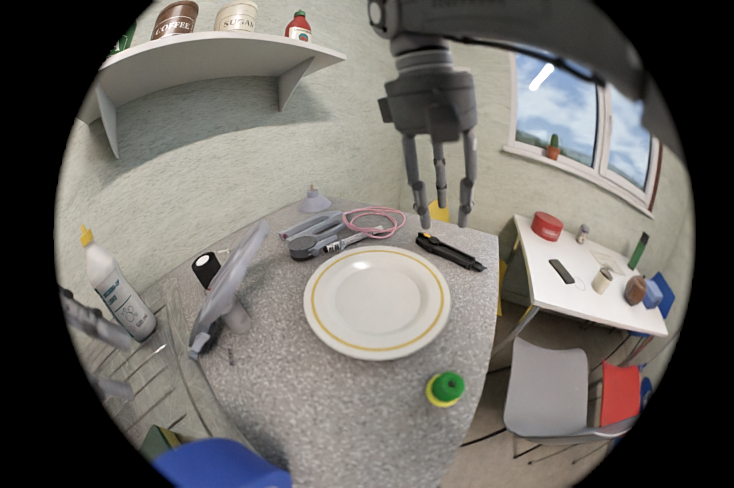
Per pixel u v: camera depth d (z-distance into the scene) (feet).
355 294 0.817
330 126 2.035
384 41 2.141
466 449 1.267
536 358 1.402
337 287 0.850
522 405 0.960
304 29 0.816
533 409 0.859
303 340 0.615
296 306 0.762
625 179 1.090
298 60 0.959
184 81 0.488
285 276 0.932
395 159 3.774
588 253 1.765
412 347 0.541
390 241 1.227
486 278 0.881
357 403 0.417
